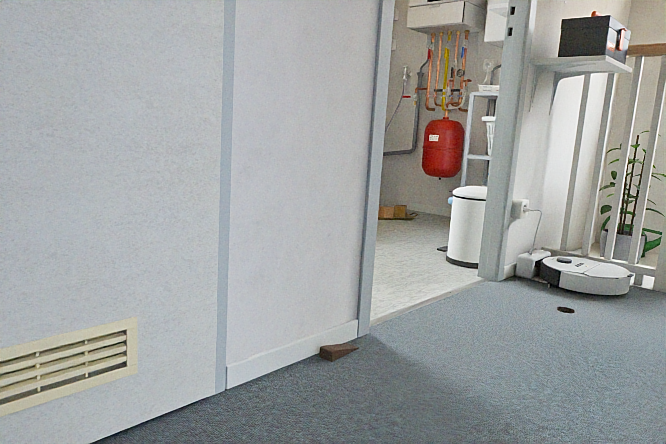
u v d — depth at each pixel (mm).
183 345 1026
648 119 2909
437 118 3802
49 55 766
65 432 877
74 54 791
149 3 864
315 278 1324
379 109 1386
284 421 1041
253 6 1050
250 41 1058
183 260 994
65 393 862
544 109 2249
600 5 2557
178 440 958
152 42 879
